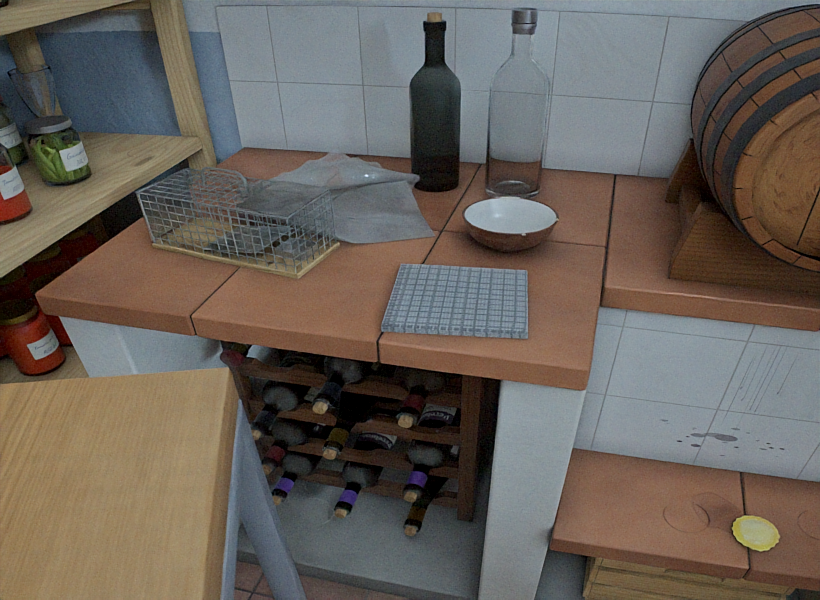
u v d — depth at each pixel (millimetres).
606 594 1136
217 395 403
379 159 1192
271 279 844
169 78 1146
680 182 993
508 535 968
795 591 1166
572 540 906
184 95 1163
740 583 1020
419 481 1158
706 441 975
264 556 554
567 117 1074
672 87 1000
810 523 913
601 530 919
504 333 728
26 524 320
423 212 1002
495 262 871
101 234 1475
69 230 940
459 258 882
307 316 773
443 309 768
